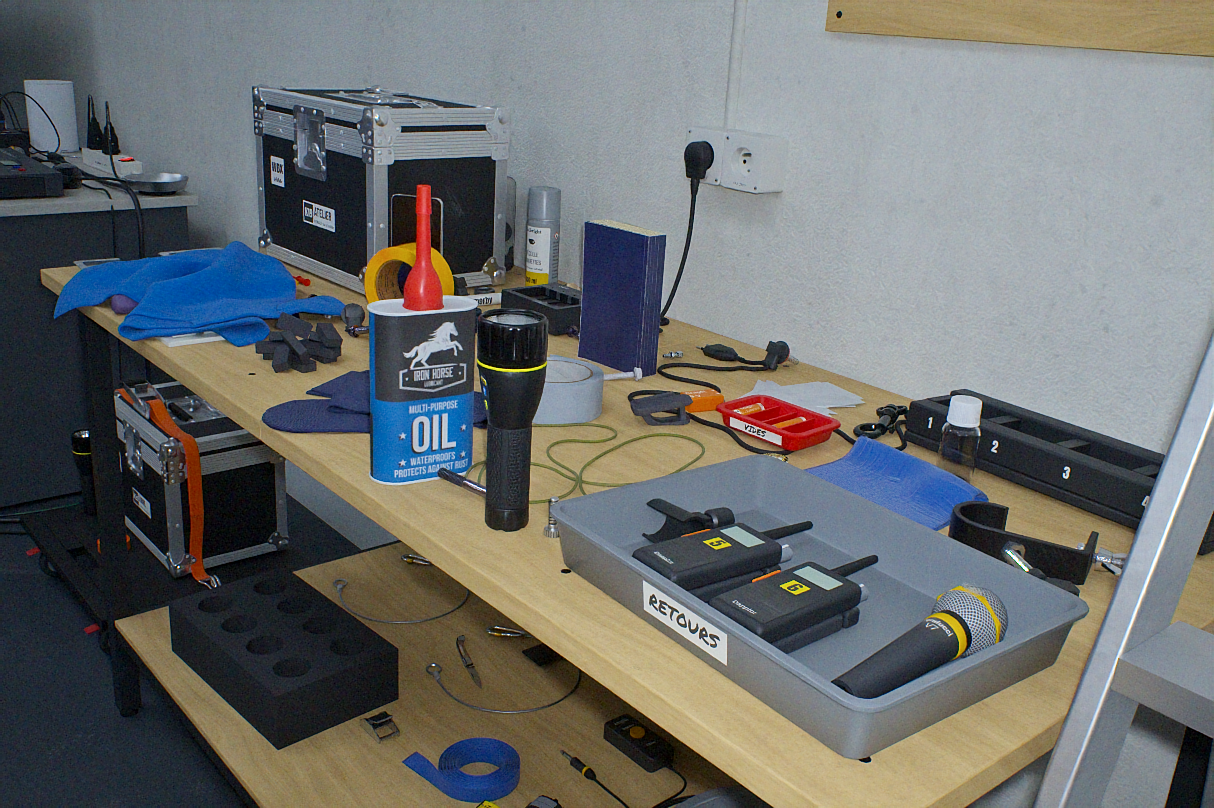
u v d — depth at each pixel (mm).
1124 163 1172
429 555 972
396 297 1600
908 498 1091
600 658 807
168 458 2168
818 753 711
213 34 2839
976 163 1300
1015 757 734
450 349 1047
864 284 1449
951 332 1363
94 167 3146
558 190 1755
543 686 1837
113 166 2968
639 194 1743
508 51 1932
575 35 1794
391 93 1924
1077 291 1234
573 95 1822
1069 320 1247
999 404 1240
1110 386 1224
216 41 2833
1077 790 710
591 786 1607
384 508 1021
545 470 1121
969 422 1123
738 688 775
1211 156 1107
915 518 1048
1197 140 1114
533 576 910
